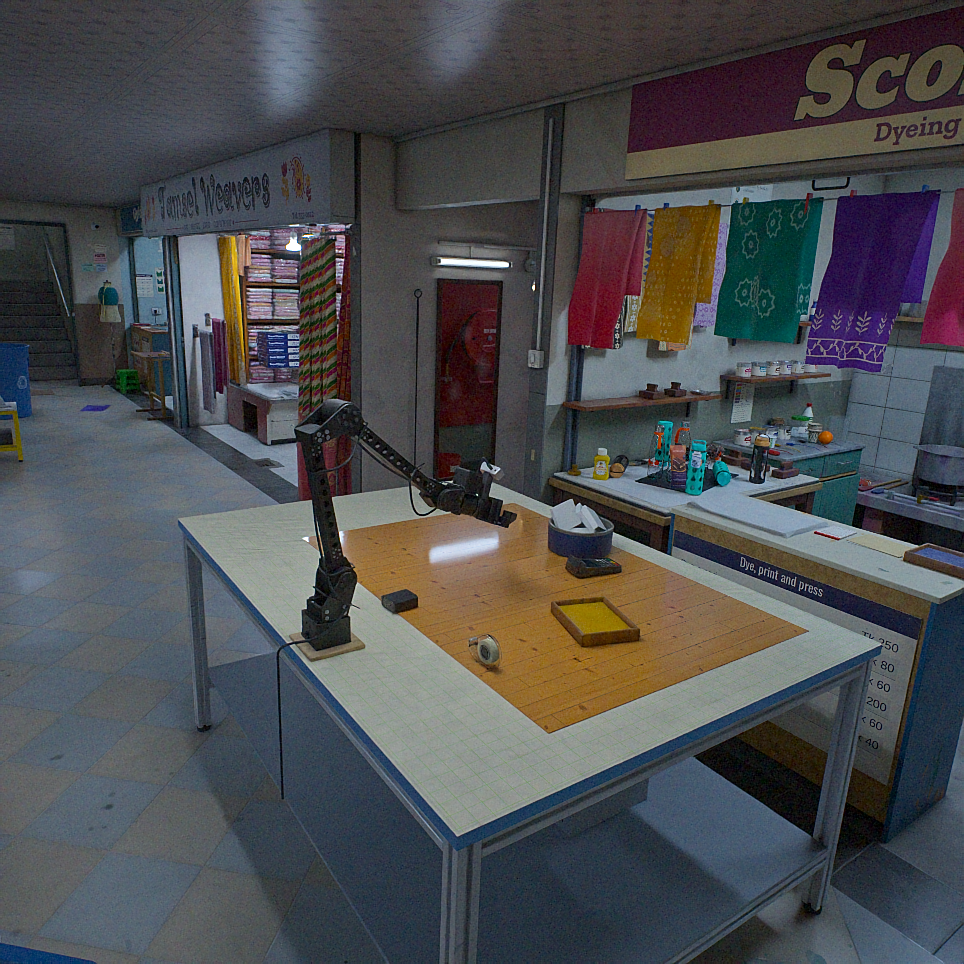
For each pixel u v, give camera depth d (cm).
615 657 179.0
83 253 1029.4
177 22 238.7
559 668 172.9
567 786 133.0
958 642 236.9
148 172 630.7
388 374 458.6
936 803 261.2
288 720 253.5
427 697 159.3
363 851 197.4
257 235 783.0
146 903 207.2
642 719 154.5
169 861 222.1
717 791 226.6
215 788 254.1
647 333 304.9
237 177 523.8
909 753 234.6
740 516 283.2
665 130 272.4
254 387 791.5
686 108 264.0
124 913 203.7
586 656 179.0
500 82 295.7
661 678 170.3
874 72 212.0
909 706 229.8
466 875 126.6
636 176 285.8
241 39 253.7
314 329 475.1
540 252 336.5
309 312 474.2
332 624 175.3
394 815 211.0
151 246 1076.7
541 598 210.6
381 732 146.5
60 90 340.6
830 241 450.3
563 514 251.8
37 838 228.9
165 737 280.4
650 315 302.5
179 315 789.6
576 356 351.2
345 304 486.1
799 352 458.7
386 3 214.5
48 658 332.7
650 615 202.6
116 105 368.0
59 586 406.8
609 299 320.9
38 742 274.5
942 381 456.6
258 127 410.2
